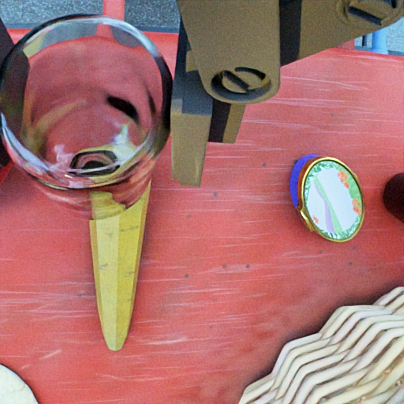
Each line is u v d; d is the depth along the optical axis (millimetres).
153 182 230
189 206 237
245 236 249
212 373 268
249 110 232
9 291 226
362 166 256
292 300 267
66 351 242
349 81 241
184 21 51
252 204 245
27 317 232
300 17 56
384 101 249
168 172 230
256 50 55
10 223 218
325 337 239
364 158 255
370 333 206
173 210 236
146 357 254
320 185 229
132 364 254
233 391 275
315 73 235
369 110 248
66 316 237
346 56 241
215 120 87
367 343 205
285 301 266
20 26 683
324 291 271
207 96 70
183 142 79
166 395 265
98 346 246
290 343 246
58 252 227
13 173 212
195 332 258
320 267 266
